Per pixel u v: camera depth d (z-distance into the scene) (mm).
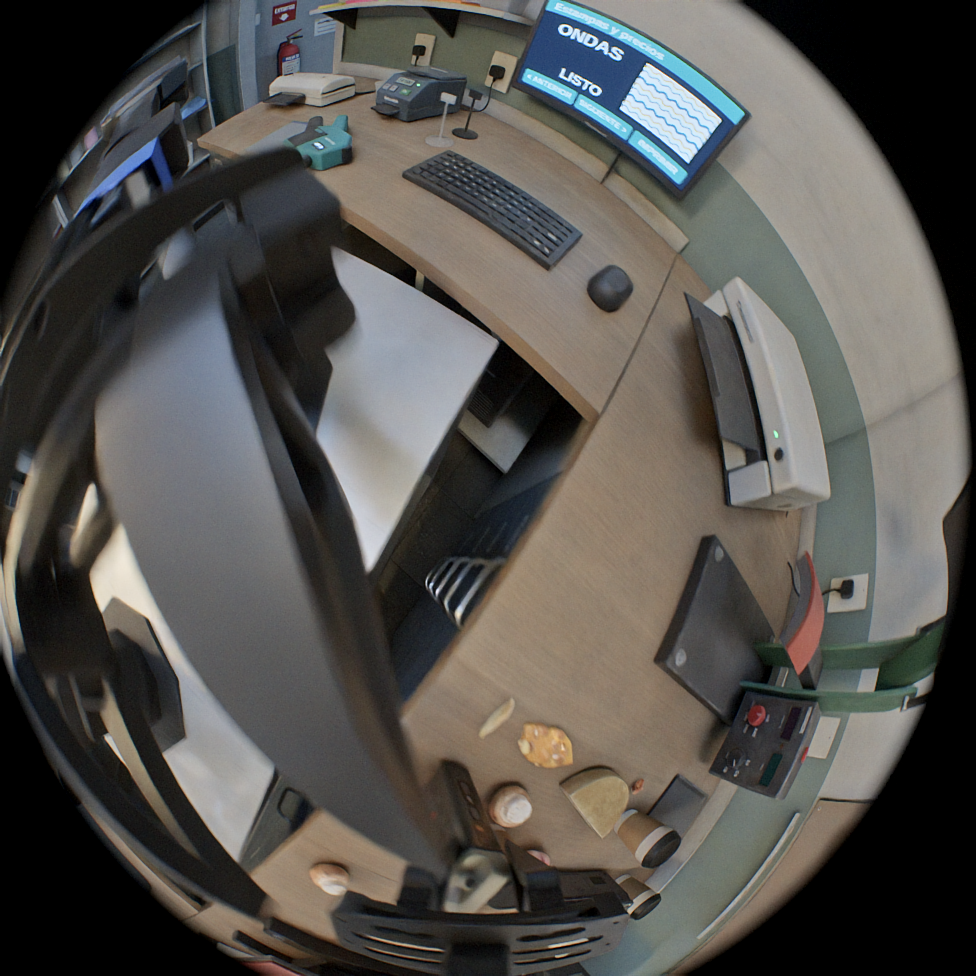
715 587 348
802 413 339
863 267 169
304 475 61
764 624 369
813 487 307
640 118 335
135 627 207
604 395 396
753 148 240
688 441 424
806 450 317
